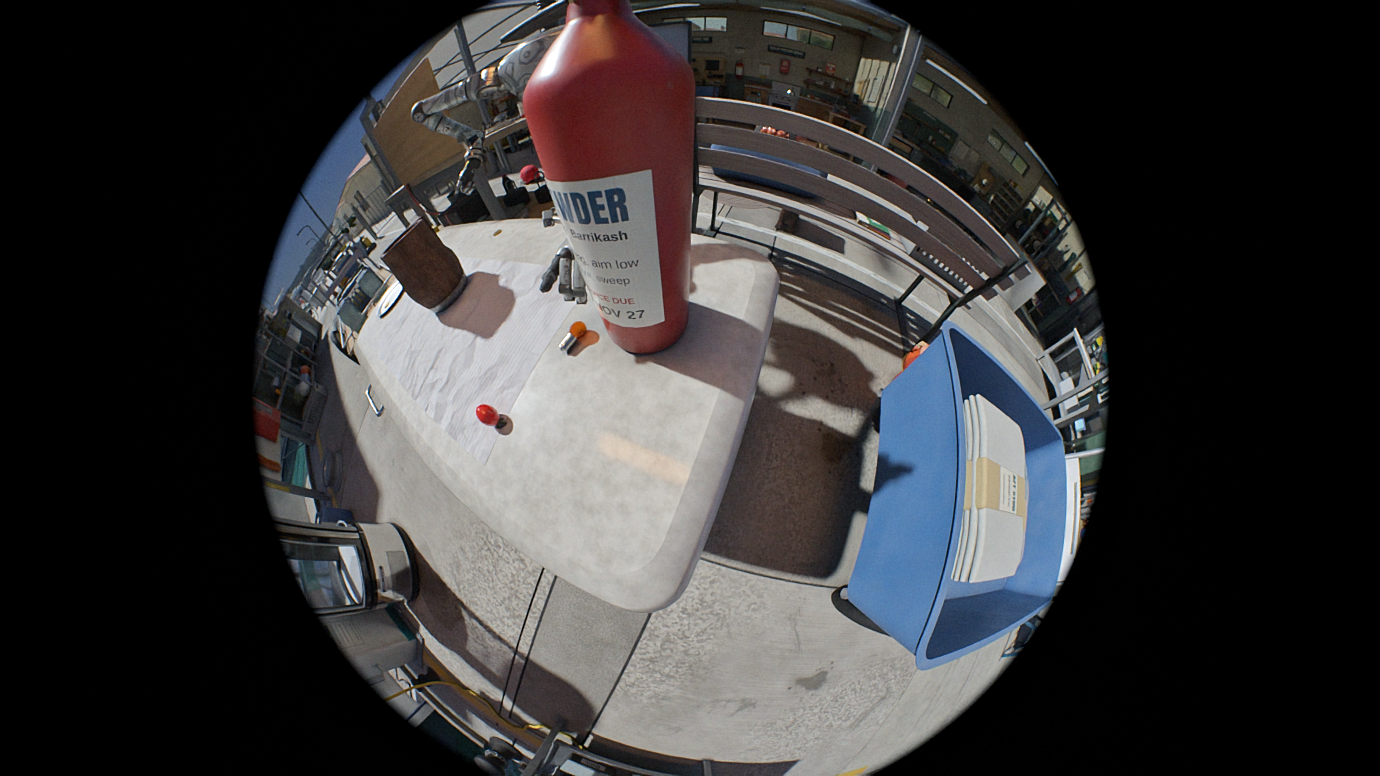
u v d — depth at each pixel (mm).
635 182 111
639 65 51
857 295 1162
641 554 213
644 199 124
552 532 218
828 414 895
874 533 373
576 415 270
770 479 807
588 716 390
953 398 269
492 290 359
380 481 718
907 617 175
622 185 111
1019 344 1151
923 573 199
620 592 199
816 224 1448
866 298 1158
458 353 307
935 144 1683
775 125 453
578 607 621
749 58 1963
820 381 951
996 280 396
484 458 246
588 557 210
